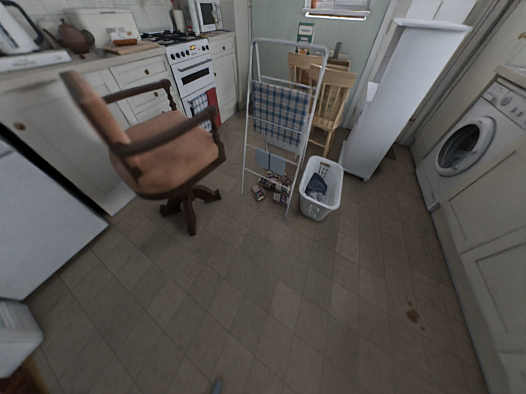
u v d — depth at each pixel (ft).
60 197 3.130
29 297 3.197
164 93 4.640
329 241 4.102
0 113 2.400
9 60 2.476
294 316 3.106
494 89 3.833
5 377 2.527
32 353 2.702
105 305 3.144
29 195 2.769
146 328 2.941
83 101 1.696
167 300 3.220
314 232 4.253
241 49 7.186
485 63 4.261
